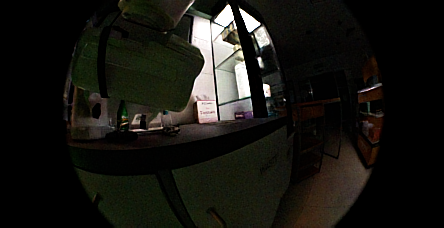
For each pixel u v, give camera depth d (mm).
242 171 164
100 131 75
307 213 268
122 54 53
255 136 193
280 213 429
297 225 205
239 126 226
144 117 114
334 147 994
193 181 110
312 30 1318
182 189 98
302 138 1085
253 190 179
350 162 374
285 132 309
